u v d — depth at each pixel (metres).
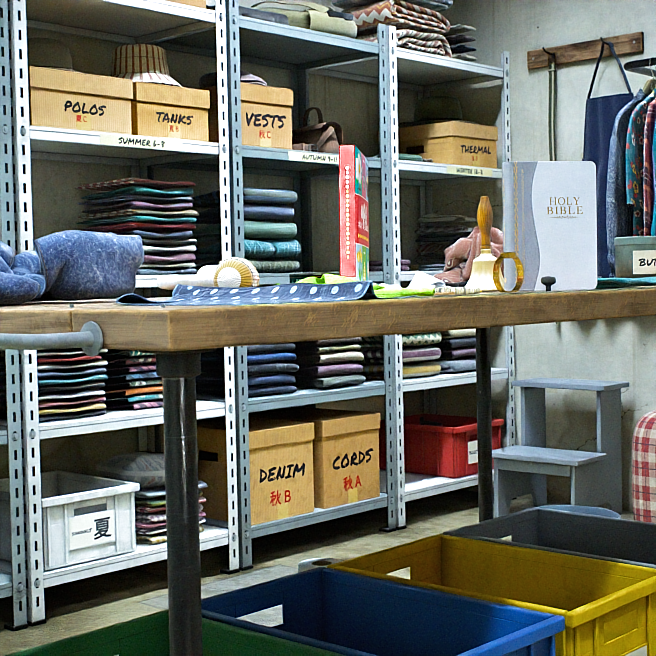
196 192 4.165
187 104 3.575
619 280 1.934
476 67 4.607
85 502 3.317
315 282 1.577
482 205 2.000
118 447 3.931
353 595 2.034
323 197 4.639
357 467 4.151
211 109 3.815
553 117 4.640
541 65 4.689
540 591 2.180
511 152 4.825
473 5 4.920
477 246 2.407
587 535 2.501
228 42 3.668
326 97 4.645
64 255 1.581
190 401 1.214
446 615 1.897
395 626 1.972
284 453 3.886
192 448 1.217
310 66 4.446
